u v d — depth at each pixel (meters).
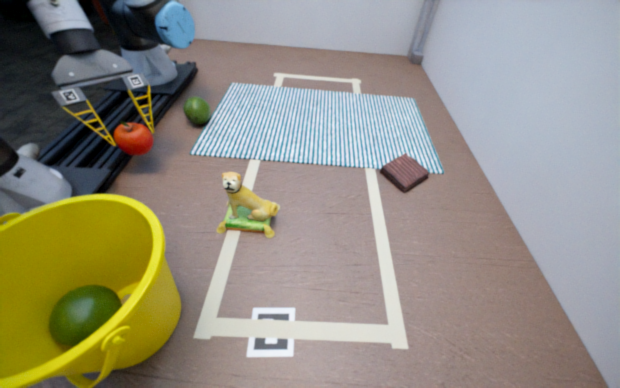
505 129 0.539
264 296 0.380
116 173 0.511
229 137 0.616
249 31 0.994
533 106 0.474
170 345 0.332
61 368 0.184
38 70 2.499
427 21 0.927
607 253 0.344
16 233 0.258
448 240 0.468
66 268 0.304
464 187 0.562
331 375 0.322
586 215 0.372
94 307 0.286
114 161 0.504
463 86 0.702
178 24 0.561
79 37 0.399
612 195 0.342
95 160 0.531
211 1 0.924
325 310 0.373
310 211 0.490
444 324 0.371
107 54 0.431
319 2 0.920
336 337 0.351
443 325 0.370
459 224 0.494
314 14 0.948
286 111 0.708
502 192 0.537
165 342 0.334
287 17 0.957
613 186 0.341
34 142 1.828
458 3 0.753
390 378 0.324
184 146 0.589
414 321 0.371
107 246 0.324
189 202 0.485
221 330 0.347
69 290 0.312
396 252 0.444
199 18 0.965
